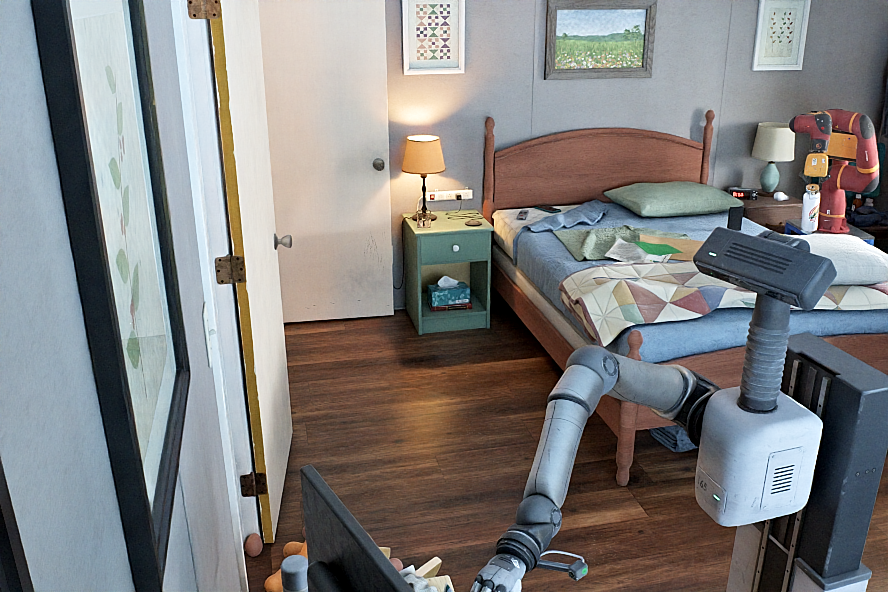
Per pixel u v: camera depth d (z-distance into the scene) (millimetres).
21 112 459
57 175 531
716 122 4936
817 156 3762
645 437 3495
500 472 3250
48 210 502
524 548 1151
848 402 1341
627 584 2632
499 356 4266
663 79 4759
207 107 2264
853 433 1338
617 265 3503
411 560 2751
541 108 4653
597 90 4691
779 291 1208
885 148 5133
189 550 1029
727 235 1326
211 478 1414
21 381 420
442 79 4466
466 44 4427
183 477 1016
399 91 4435
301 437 3507
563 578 2663
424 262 4380
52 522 451
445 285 4600
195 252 1494
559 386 1337
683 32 4684
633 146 4799
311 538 1181
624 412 3033
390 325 4659
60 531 465
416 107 4488
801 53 4877
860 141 4027
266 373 2803
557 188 4783
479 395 3862
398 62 4379
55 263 508
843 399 1351
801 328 3150
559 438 1273
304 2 4076
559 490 1227
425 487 3155
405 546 2821
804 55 4912
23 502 405
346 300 4690
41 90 506
